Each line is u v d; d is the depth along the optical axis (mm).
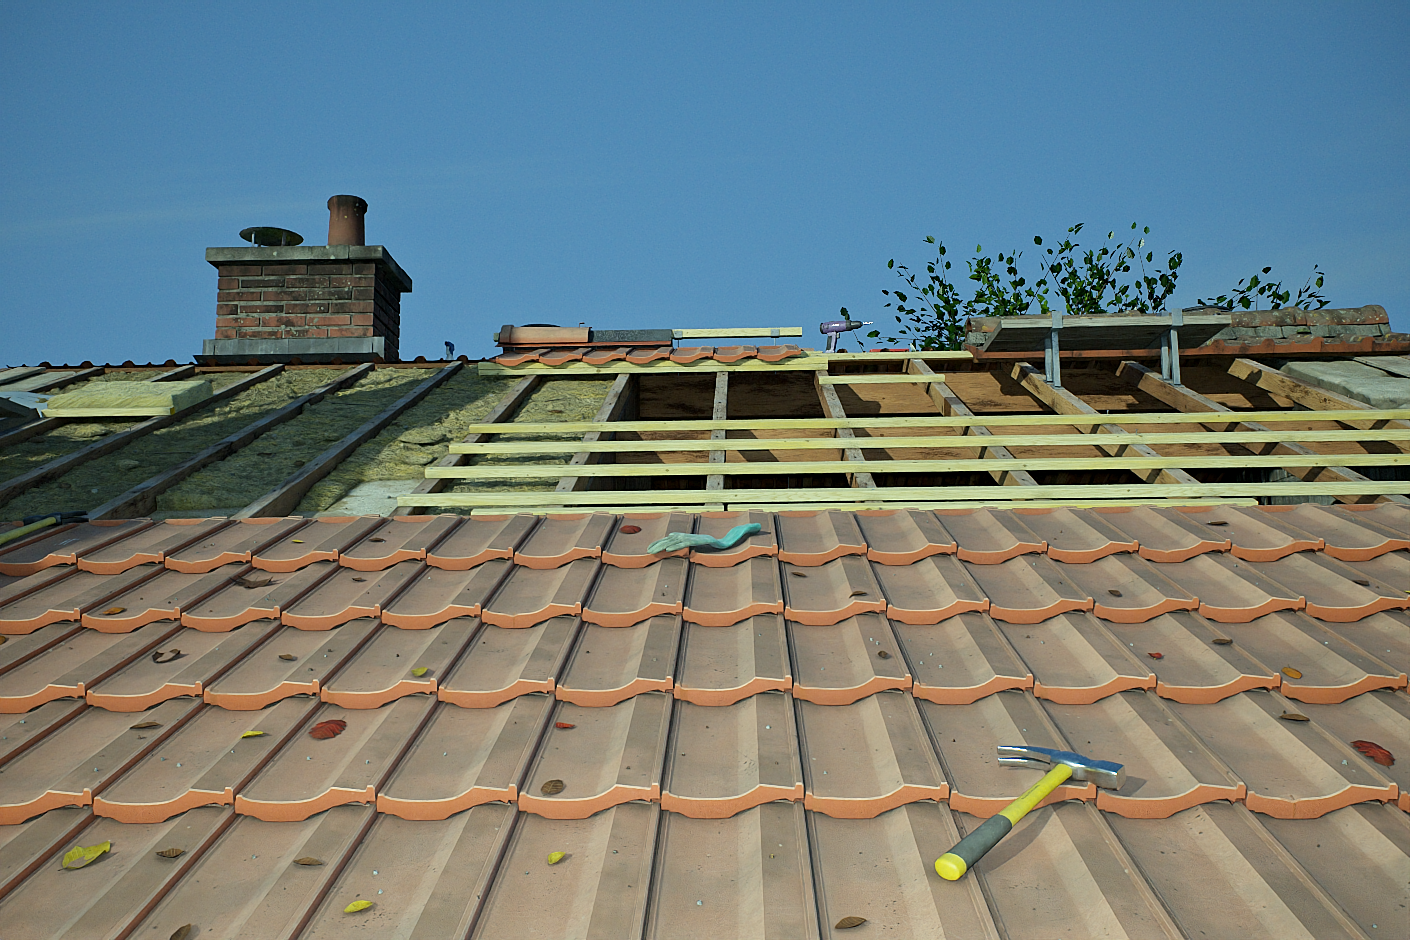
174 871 1612
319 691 2157
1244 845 1631
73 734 2069
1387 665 2132
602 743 1978
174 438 4768
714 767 1879
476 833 1704
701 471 3913
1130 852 1633
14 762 1940
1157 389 5378
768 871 1576
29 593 2725
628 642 2404
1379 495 3539
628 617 2506
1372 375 5512
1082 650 2275
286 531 3127
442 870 1596
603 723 2067
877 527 3123
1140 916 1461
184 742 2022
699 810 1772
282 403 5440
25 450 4621
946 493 3565
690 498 3592
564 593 2589
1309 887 1525
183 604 2556
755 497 3585
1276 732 1946
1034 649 2320
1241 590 2560
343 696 2157
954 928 1437
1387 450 4909
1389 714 2013
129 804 1799
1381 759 1855
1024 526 3009
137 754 1934
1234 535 2960
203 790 1793
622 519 3250
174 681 2174
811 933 1424
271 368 6209
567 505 3673
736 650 2337
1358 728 1993
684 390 6238
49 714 2122
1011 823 1631
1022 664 2164
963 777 1821
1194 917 1489
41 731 2039
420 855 1682
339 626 2548
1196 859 1632
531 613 2512
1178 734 1935
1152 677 2105
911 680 2120
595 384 5811
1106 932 1441
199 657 2356
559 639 2383
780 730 1978
